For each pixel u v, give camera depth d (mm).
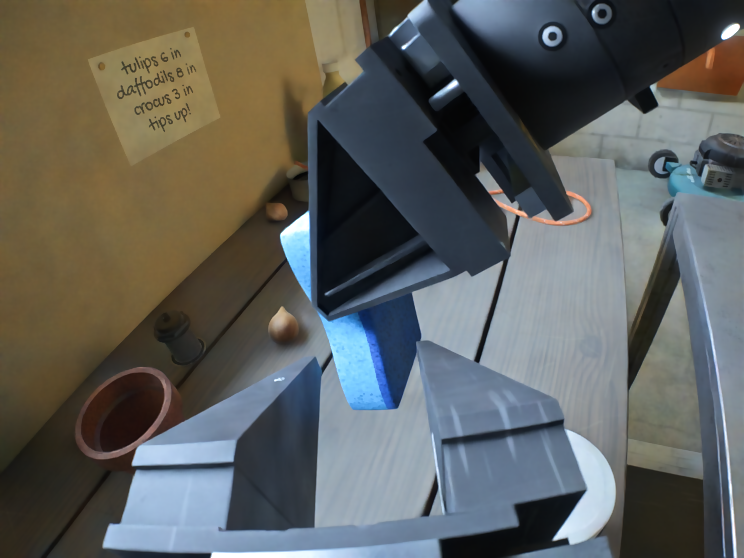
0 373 344
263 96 648
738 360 341
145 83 449
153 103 466
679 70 1816
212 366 435
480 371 110
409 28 108
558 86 113
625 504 772
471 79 99
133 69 429
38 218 365
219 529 68
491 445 77
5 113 314
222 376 422
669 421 1133
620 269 457
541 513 74
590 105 119
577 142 2378
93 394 316
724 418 303
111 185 437
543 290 451
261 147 668
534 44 108
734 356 346
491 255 121
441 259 125
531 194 118
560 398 346
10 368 354
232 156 611
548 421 77
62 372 410
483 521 63
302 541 65
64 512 314
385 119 102
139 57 432
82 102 384
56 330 400
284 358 430
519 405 80
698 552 659
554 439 76
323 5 777
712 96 1871
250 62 604
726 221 505
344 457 335
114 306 466
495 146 139
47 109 351
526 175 111
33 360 377
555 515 76
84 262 422
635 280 1619
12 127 323
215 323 488
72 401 418
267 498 94
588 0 97
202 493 77
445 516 65
